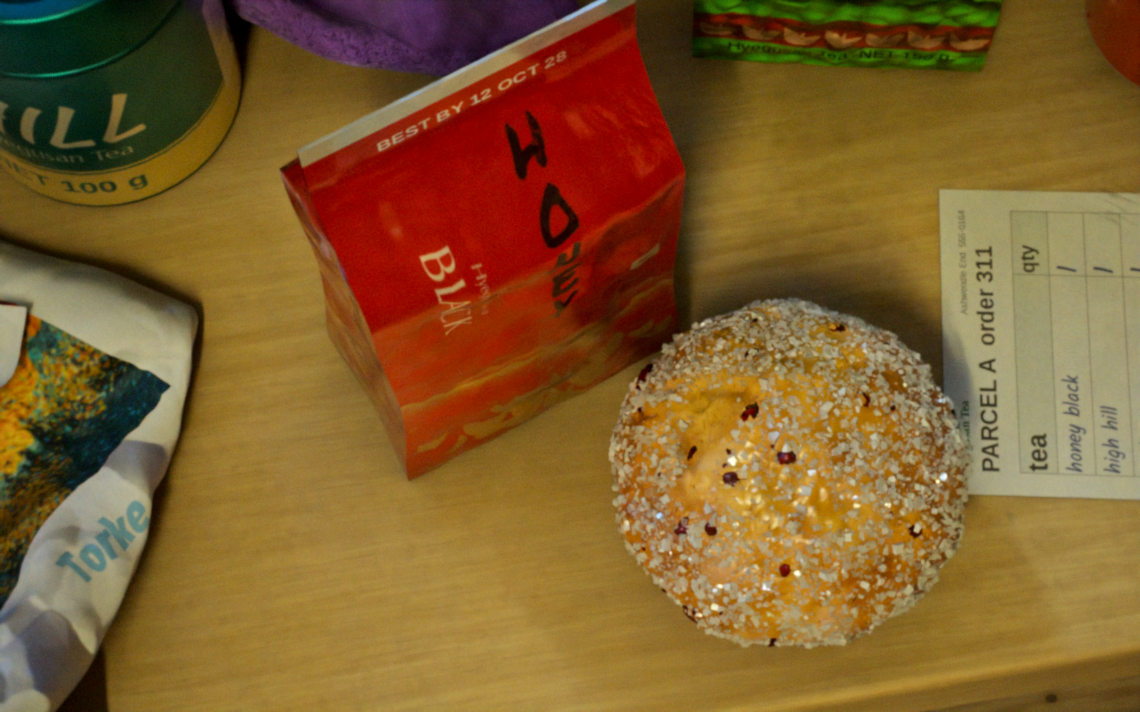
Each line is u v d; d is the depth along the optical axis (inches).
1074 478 27.26
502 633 26.70
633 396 25.68
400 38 28.36
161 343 27.44
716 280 28.31
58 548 25.80
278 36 29.70
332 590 26.93
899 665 26.48
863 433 24.50
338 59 28.54
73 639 25.12
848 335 25.26
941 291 28.18
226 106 28.68
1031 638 26.57
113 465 26.66
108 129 26.98
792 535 24.21
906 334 28.00
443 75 28.82
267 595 26.92
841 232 28.52
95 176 27.96
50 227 28.74
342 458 27.53
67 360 27.34
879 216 28.60
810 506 24.21
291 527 27.22
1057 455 27.37
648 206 23.87
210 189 28.90
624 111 23.43
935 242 28.45
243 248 28.59
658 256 25.28
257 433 27.67
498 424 26.97
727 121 29.13
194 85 27.46
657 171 23.72
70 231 28.72
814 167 28.87
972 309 28.08
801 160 28.91
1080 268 28.26
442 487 27.37
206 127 28.37
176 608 26.88
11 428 27.38
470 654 26.61
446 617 26.78
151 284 28.43
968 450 25.38
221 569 27.05
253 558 27.09
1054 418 27.54
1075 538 27.01
